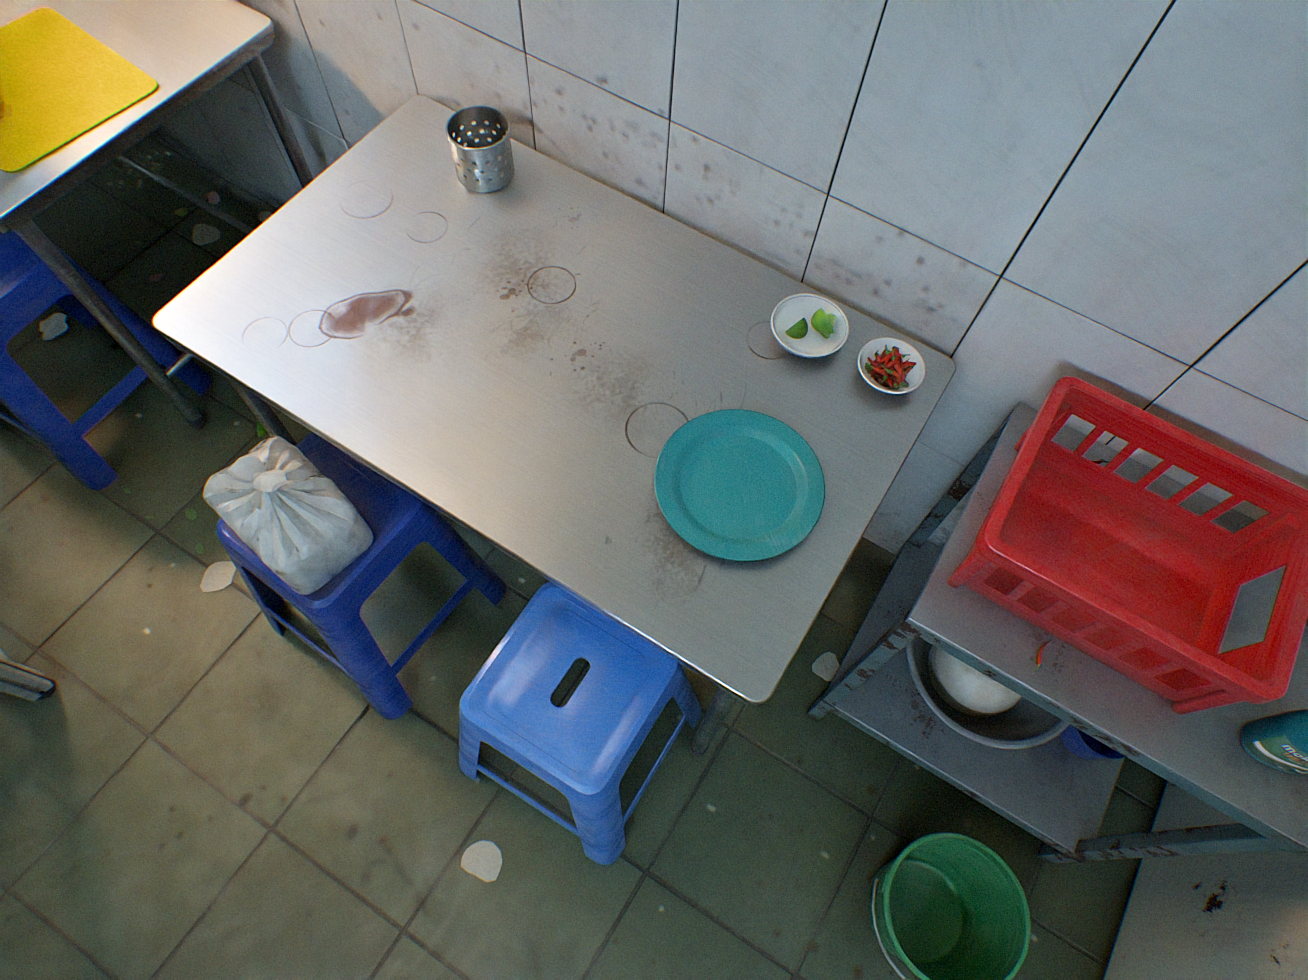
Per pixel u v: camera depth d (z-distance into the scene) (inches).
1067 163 34.95
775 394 44.18
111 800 57.61
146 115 51.46
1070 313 40.71
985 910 53.71
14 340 74.16
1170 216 34.31
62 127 50.38
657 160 48.16
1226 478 39.19
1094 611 35.33
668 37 41.05
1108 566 42.15
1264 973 42.07
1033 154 35.46
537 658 46.01
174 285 77.70
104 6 55.66
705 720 50.82
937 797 60.23
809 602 39.05
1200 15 28.51
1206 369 38.95
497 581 63.79
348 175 49.88
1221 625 39.57
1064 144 34.40
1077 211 36.37
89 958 53.53
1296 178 30.75
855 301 48.26
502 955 54.49
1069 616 40.84
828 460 42.52
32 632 62.58
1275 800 37.49
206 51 54.21
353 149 50.87
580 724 44.52
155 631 63.03
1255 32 28.07
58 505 67.26
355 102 60.43
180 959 53.61
